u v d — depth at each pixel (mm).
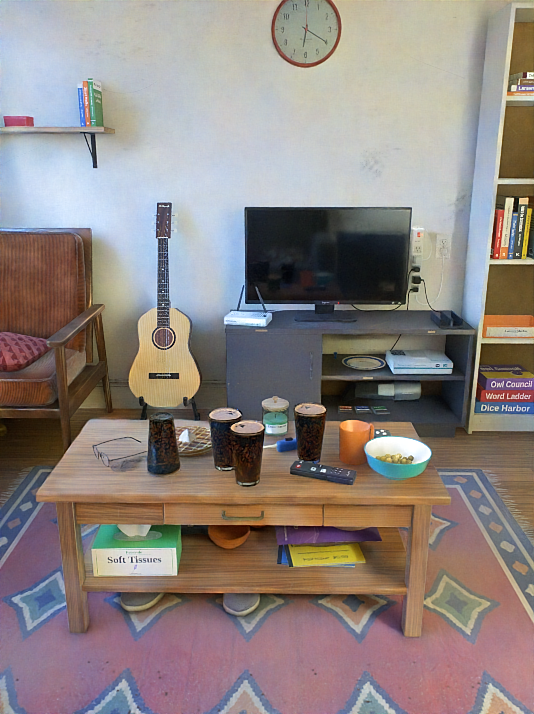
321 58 2717
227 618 1712
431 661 1565
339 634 1654
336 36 2691
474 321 2809
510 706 1435
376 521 1562
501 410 2886
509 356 3063
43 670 1536
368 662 1562
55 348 2376
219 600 1783
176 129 2819
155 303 3048
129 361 3134
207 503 1552
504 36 2461
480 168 2738
